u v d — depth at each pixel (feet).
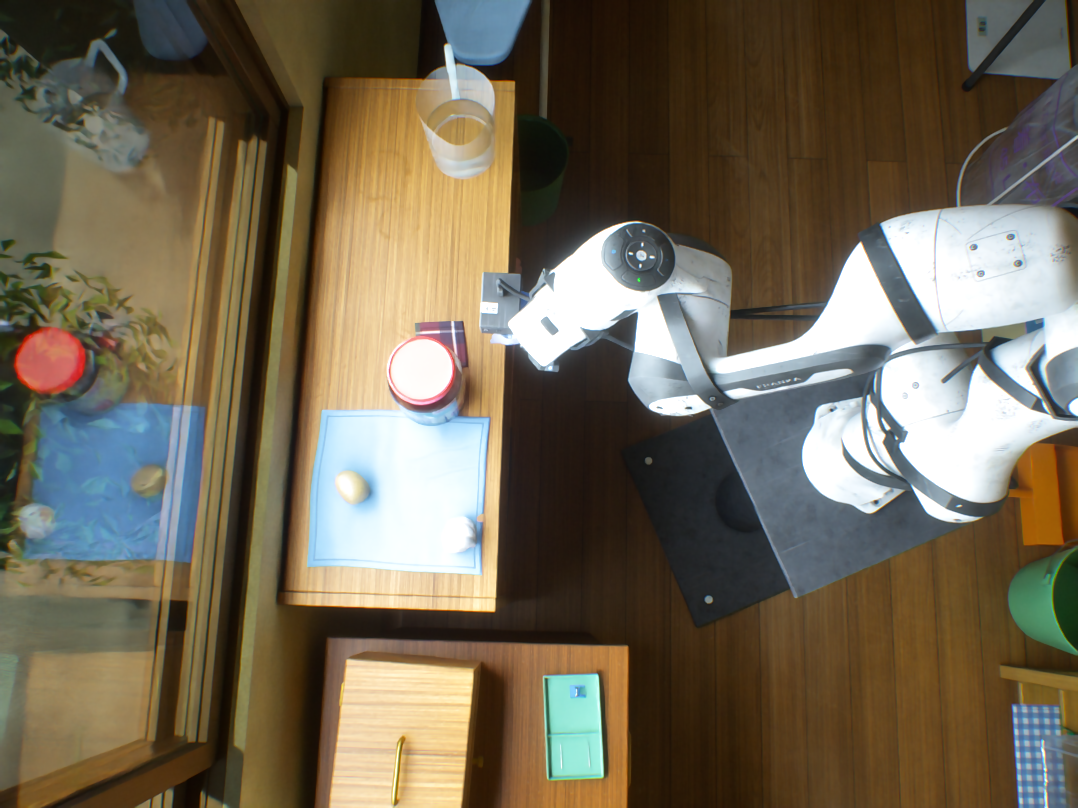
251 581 3.632
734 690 6.601
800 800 6.433
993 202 6.942
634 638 6.685
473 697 3.987
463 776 3.838
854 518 4.528
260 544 3.664
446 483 3.970
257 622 3.621
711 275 2.905
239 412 3.632
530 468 6.963
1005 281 2.326
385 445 4.010
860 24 7.796
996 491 3.304
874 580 6.768
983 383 3.080
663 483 6.891
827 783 6.457
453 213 4.256
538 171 7.488
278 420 3.841
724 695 6.594
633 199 7.445
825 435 4.404
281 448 3.897
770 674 6.624
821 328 2.616
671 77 7.688
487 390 4.069
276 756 3.930
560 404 7.072
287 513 4.017
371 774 3.840
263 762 3.741
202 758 3.301
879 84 7.669
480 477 3.980
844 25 7.794
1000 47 7.025
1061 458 6.956
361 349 4.113
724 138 7.562
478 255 4.210
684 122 7.595
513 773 4.270
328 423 4.029
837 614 6.716
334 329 4.134
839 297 2.586
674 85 7.671
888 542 4.501
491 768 4.275
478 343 4.117
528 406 7.069
